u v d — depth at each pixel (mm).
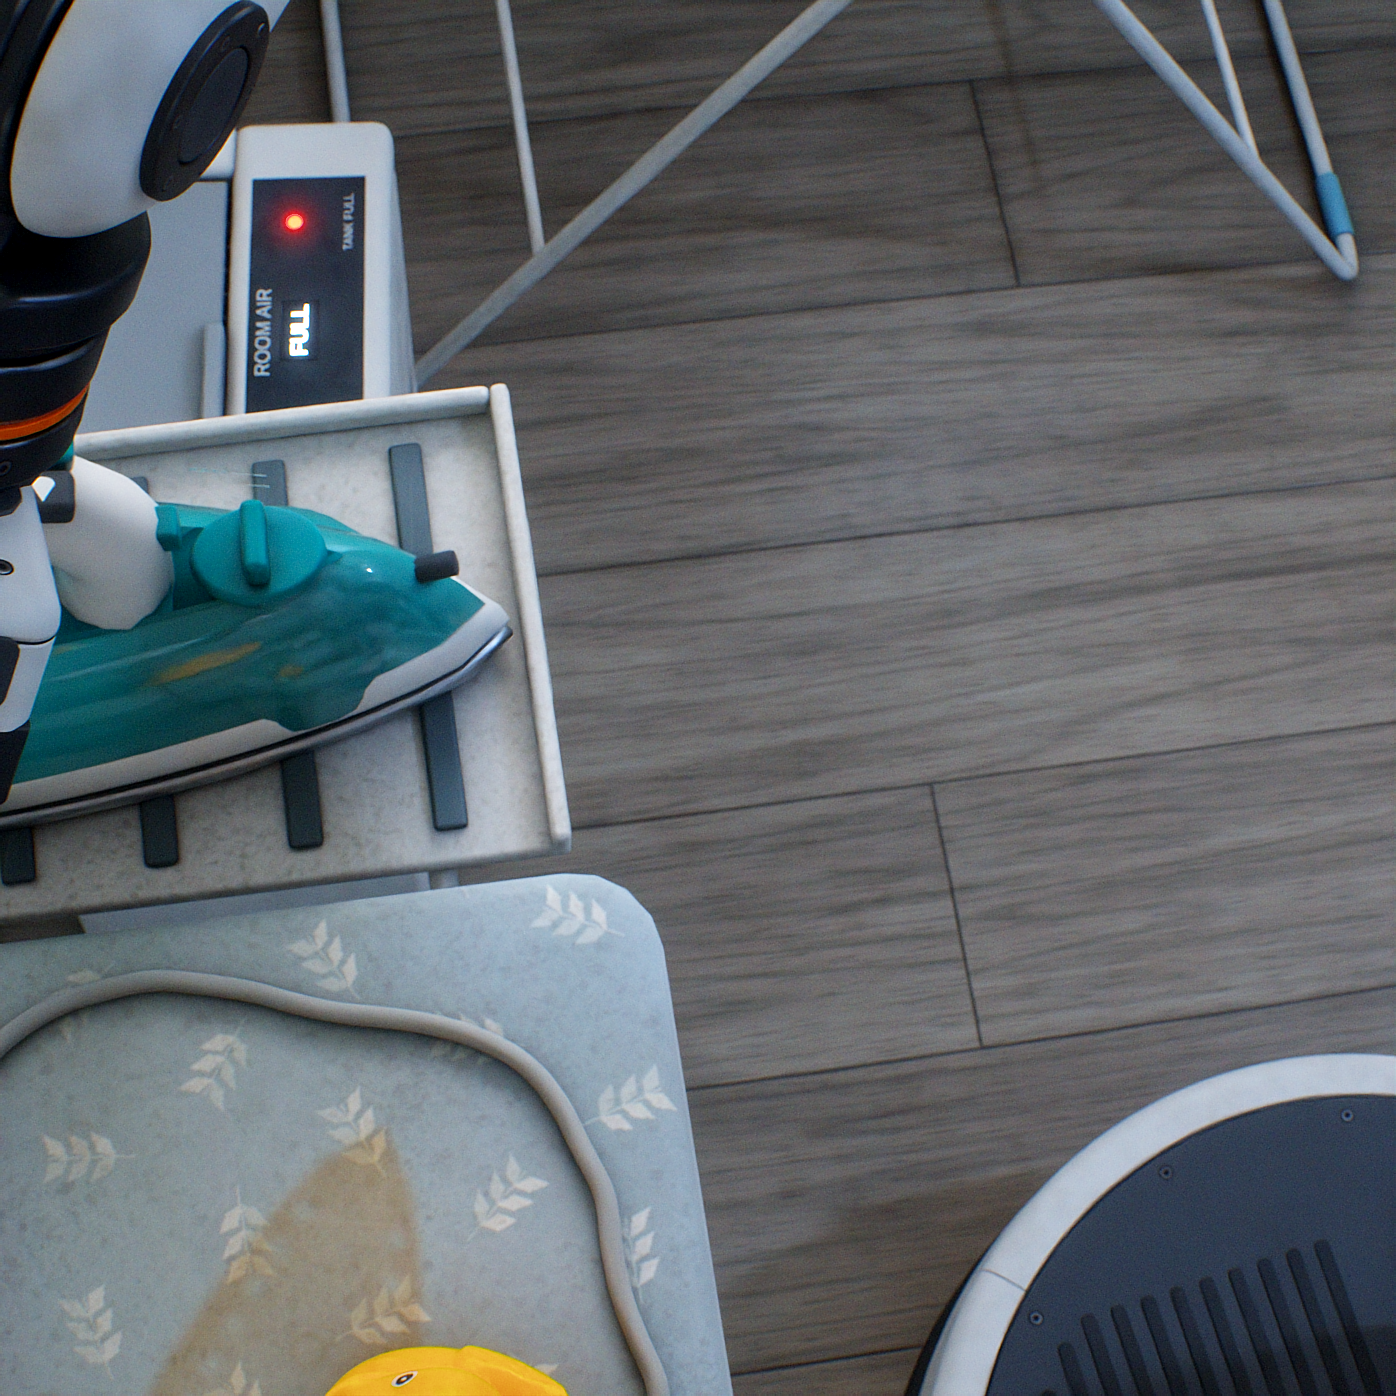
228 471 1034
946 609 2015
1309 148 2174
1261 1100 1612
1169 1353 1551
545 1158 919
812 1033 1888
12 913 964
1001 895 1932
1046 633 2011
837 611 2010
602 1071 931
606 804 1945
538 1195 914
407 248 2113
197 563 919
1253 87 2208
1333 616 2027
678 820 1943
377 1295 898
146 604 912
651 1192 916
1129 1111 1875
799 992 1898
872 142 2169
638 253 2120
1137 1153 1596
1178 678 2002
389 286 1521
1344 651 2016
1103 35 2221
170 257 1518
